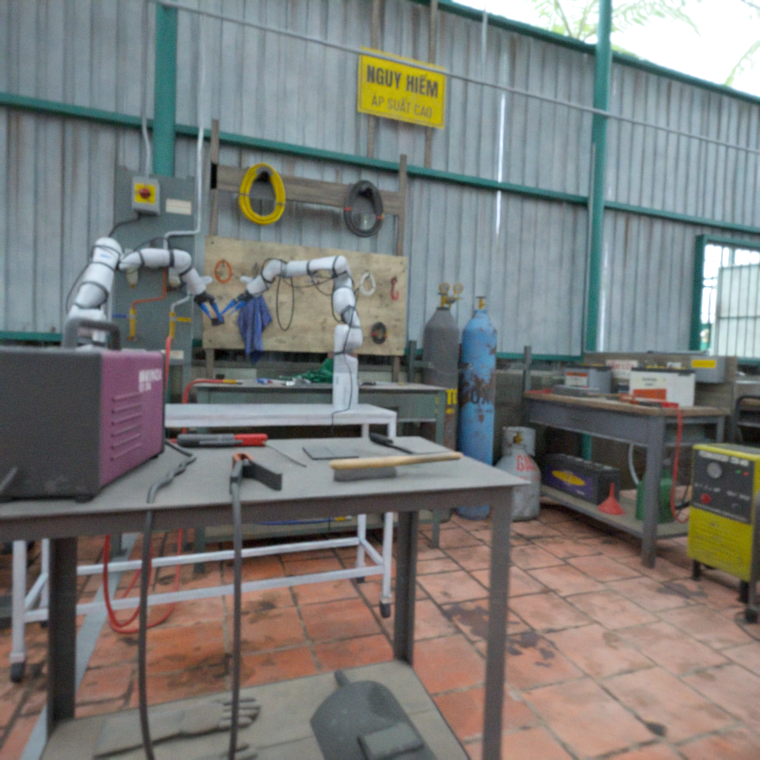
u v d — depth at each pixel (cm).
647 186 399.9
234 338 277.2
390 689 124.9
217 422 163.0
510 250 359.4
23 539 66.9
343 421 178.9
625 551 266.2
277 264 226.6
